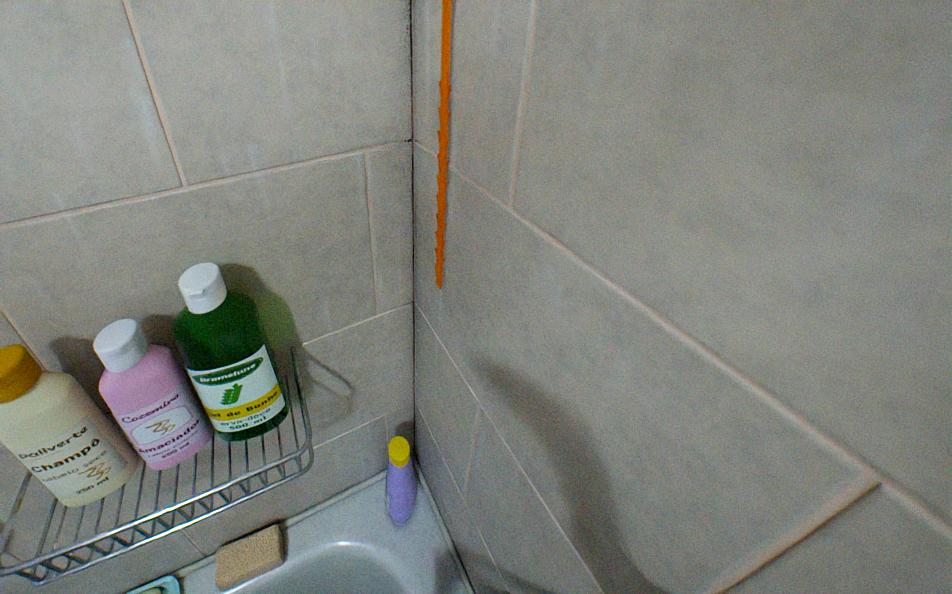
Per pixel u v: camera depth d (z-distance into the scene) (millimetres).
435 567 510
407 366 527
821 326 100
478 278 299
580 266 191
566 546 248
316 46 294
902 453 86
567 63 173
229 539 532
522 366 261
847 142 90
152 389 294
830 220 95
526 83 205
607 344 182
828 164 94
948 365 77
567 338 210
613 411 186
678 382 148
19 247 262
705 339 135
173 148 282
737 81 111
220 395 317
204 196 305
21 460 263
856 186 89
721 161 120
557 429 235
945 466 78
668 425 155
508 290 260
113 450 306
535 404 254
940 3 71
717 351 131
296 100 305
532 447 268
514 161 228
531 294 236
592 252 181
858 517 95
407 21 317
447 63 230
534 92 198
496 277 272
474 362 338
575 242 191
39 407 255
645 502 174
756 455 122
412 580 498
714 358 134
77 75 237
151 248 304
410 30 323
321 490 577
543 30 183
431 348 448
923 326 80
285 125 310
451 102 284
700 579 149
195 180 297
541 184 207
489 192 262
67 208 265
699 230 130
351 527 561
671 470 157
